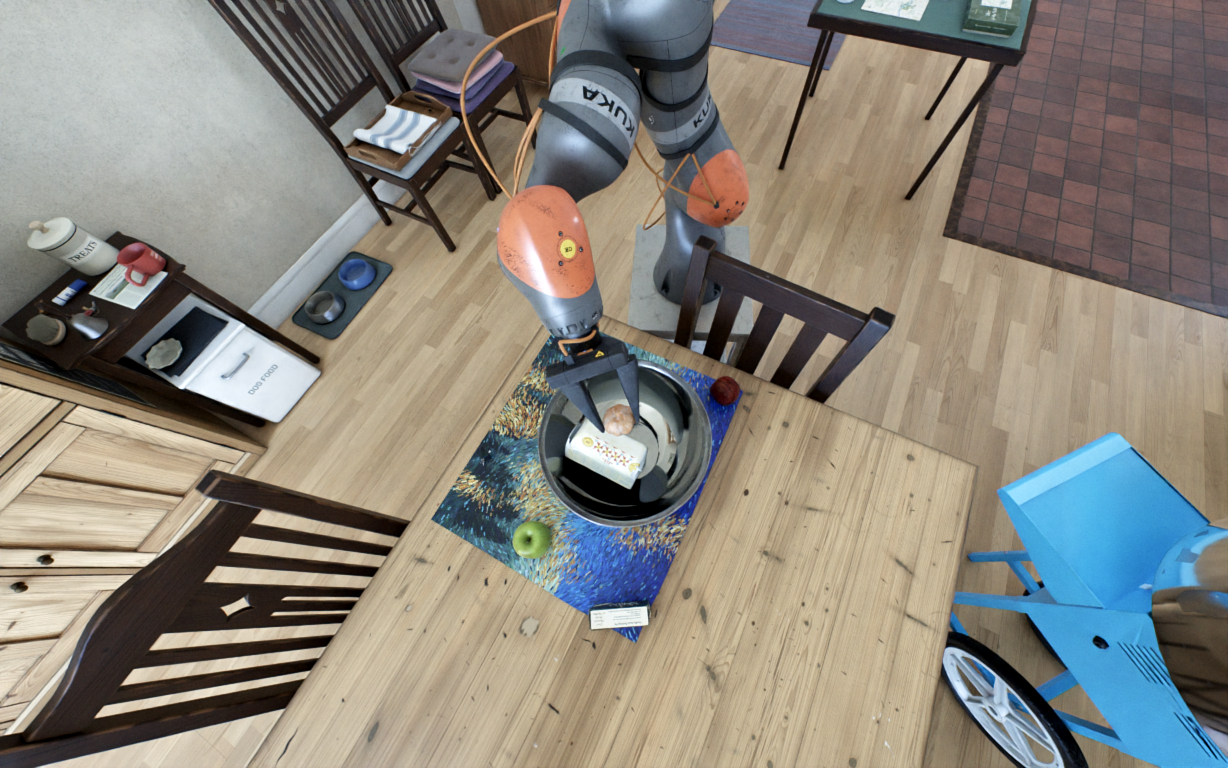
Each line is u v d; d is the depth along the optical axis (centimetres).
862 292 197.6
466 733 75.8
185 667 150.5
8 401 111.7
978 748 128.3
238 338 158.9
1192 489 154.3
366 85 190.5
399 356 198.7
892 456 91.3
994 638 139.4
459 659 80.6
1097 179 216.9
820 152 237.2
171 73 145.6
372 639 82.9
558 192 54.3
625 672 78.1
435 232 230.0
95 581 145.3
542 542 82.3
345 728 77.2
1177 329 180.4
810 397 103.0
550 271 55.5
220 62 155.4
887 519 86.1
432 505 93.0
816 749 71.9
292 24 161.8
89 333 126.8
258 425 185.1
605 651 79.7
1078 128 232.6
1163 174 215.6
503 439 98.2
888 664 76.2
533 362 106.2
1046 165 222.9
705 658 78.2
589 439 85.3
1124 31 264.6
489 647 81.1
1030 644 138.2
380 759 75.0
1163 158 220.0
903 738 71.8
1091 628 84.2
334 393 192.6
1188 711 73.2
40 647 138.8
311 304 209.6
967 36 156.5
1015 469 160.9
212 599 68.2
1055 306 188.4
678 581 83.8
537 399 101.9
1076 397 170.9
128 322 131.8
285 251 200.9
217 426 173.0
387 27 202.2
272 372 175.6
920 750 71.0
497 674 79.2
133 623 59.4
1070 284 192.6
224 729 142.1
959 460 90.1
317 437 184.1
